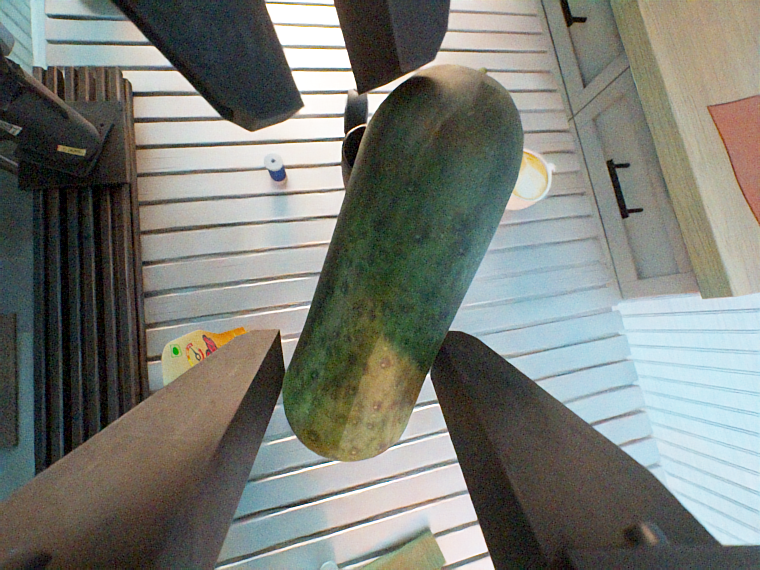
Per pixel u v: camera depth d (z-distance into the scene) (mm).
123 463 55
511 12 566
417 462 402
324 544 367
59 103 311
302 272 418
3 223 1058
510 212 492
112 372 333
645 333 1052
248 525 357
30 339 1015
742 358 807
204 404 69
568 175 525
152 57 430
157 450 58
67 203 353
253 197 434
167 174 415
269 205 424
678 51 462
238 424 69
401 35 57
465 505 403
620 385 488
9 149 1100
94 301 341
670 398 1000
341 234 82
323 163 451
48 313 336
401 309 75
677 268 499
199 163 417
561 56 656
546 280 482
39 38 929
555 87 553
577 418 70
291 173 438
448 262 73
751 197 436
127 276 352
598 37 577
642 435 467
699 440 933
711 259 420
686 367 942
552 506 51
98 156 361
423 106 64
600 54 578
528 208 499
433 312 78
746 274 411
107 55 420
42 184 346
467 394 77
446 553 390
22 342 1010
